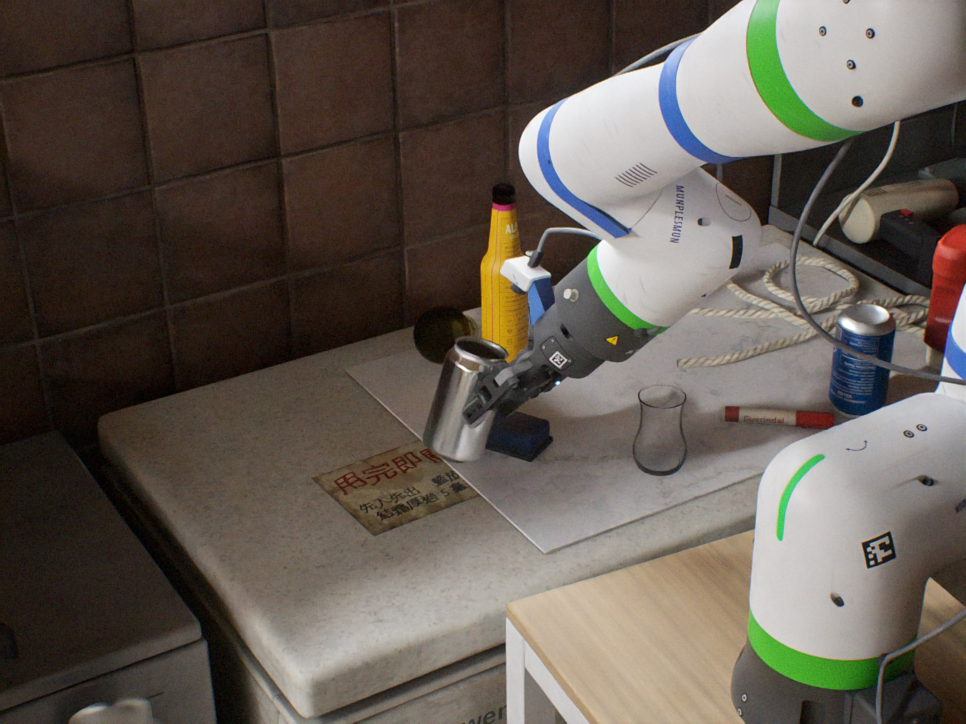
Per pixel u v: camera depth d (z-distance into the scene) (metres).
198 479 1.753
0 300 1.807
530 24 2.022
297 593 1.578
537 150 1.432
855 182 2.419
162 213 1.866
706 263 1.466
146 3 1.751
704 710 1.370
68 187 1.793
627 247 1.469
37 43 1.707
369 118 1.958
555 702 1.444
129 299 1.890
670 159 1.309
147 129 1.815
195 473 1.763
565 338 1.565
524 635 1.472
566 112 1.400
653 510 1.690
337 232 2.002
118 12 1.739
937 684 1.396
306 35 1.867
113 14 1.737
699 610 1.486
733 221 1.467
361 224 2.015
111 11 1.735
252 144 1.890
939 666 1.416
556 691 1.436
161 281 1.903
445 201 2.067
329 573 1.605
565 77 2.084
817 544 1.234
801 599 1.265
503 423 1.784
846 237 2.269
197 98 1.829
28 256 1.802
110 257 1.855
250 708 1.633
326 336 2.058
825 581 1.247
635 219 1.441
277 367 1.963
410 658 1.530
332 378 1.939
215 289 1.945
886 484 1.236
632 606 1.492
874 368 1.806
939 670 1.412
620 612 1.485
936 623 1.467
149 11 1.757
